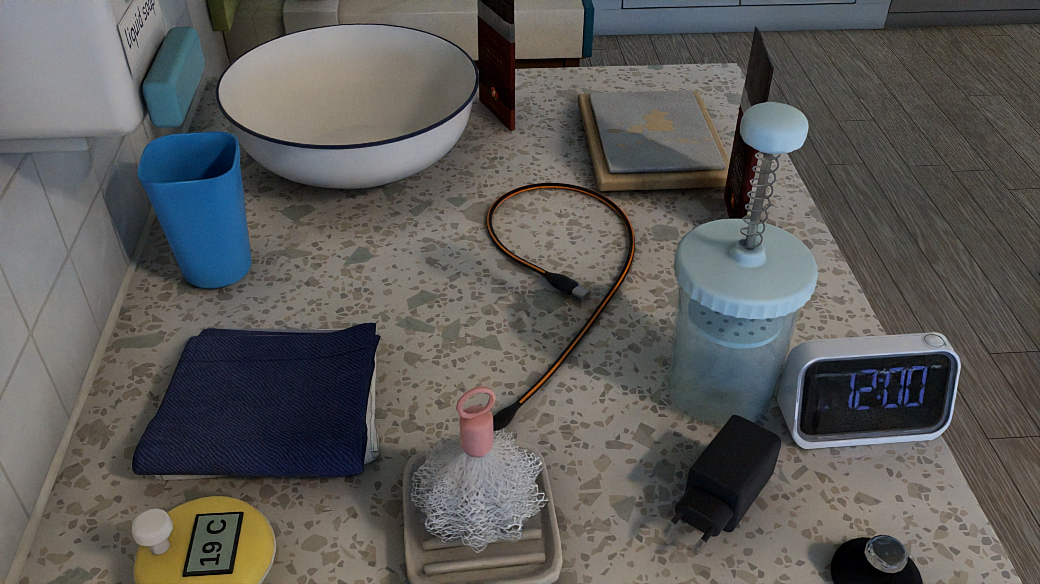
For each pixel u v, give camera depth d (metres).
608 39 2.944
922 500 0.544
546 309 0.669
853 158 2.423
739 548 0.518
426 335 0.647
